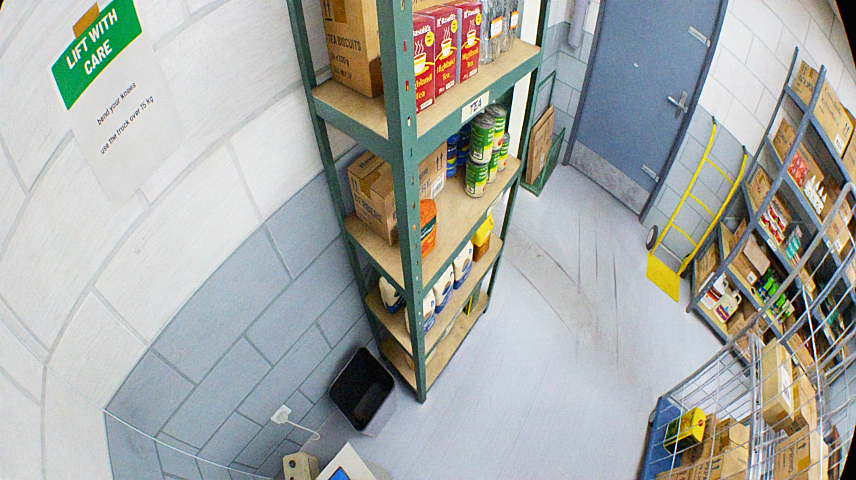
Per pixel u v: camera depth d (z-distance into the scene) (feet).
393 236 2.689
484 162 2.774
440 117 1.615
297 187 2.333
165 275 1.520
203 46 1.193
